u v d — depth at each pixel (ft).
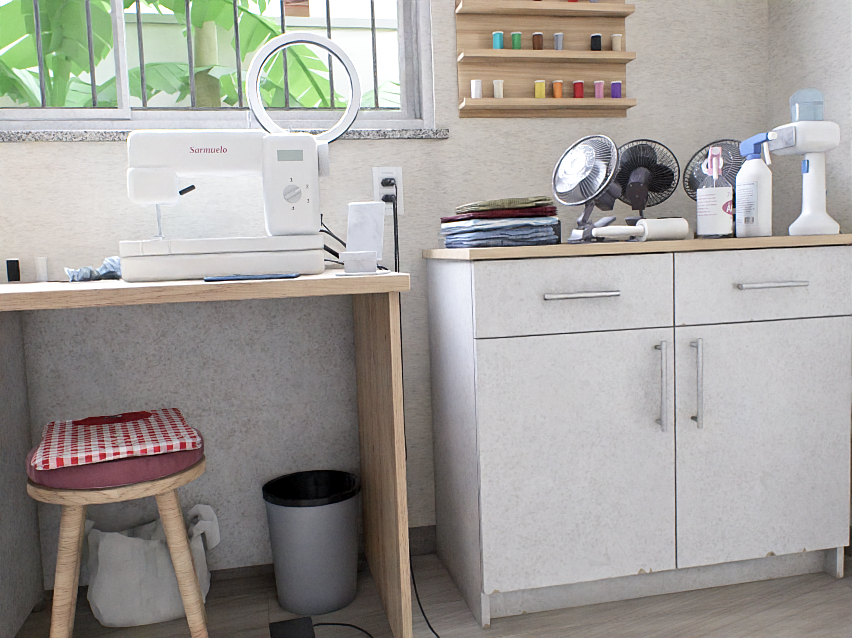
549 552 5.303
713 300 5.414
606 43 6.606
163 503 4.650
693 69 6.835
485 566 5.212
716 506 5.550
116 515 6.047
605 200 5.753
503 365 5.125
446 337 5.864
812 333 5.603
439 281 5.990
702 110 6.884
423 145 6.382
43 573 5.967
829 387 5.670
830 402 5.682
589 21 6.559
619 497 5.382
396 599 4.866
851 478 6.251
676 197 6.898
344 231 6.301
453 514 5.961
